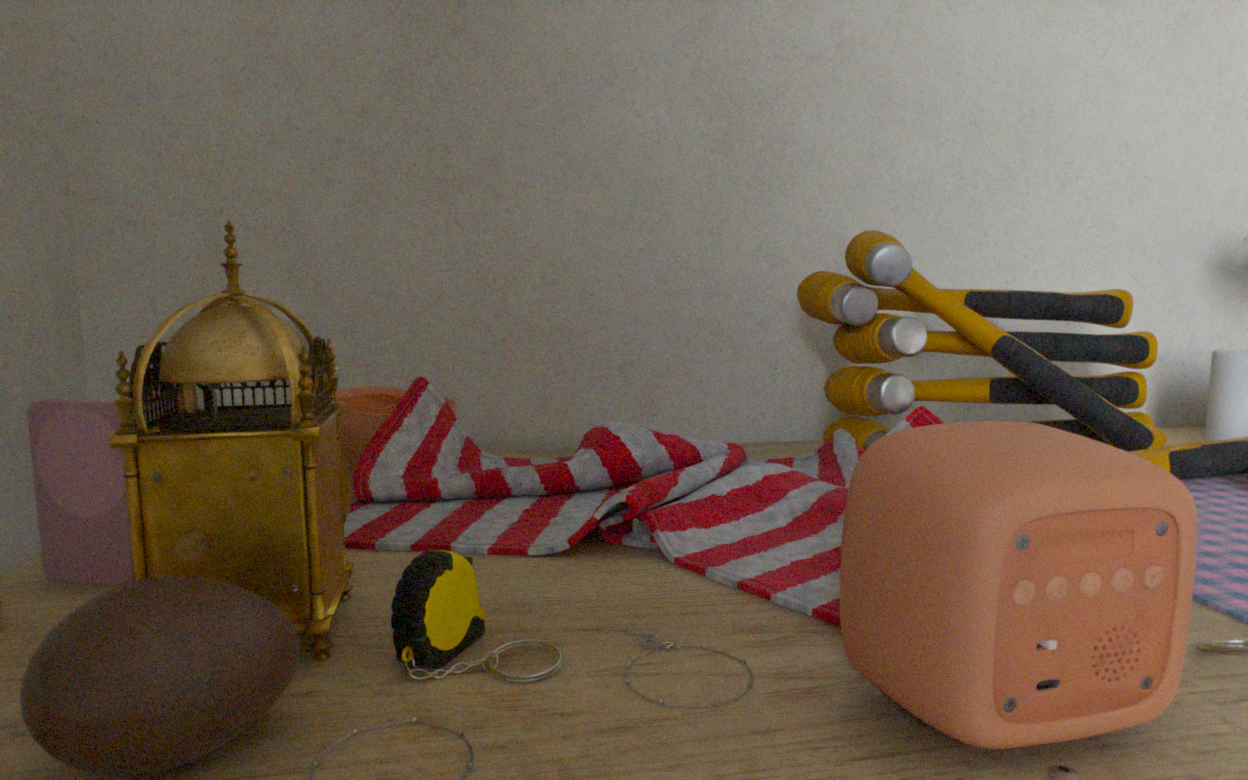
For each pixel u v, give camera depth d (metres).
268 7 0.703
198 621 0.240
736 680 0.307
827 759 0.254
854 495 0.279
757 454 0.738
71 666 0.222
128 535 0.404
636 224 0.776
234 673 0.242
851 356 0.667
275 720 0.279
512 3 0.734
